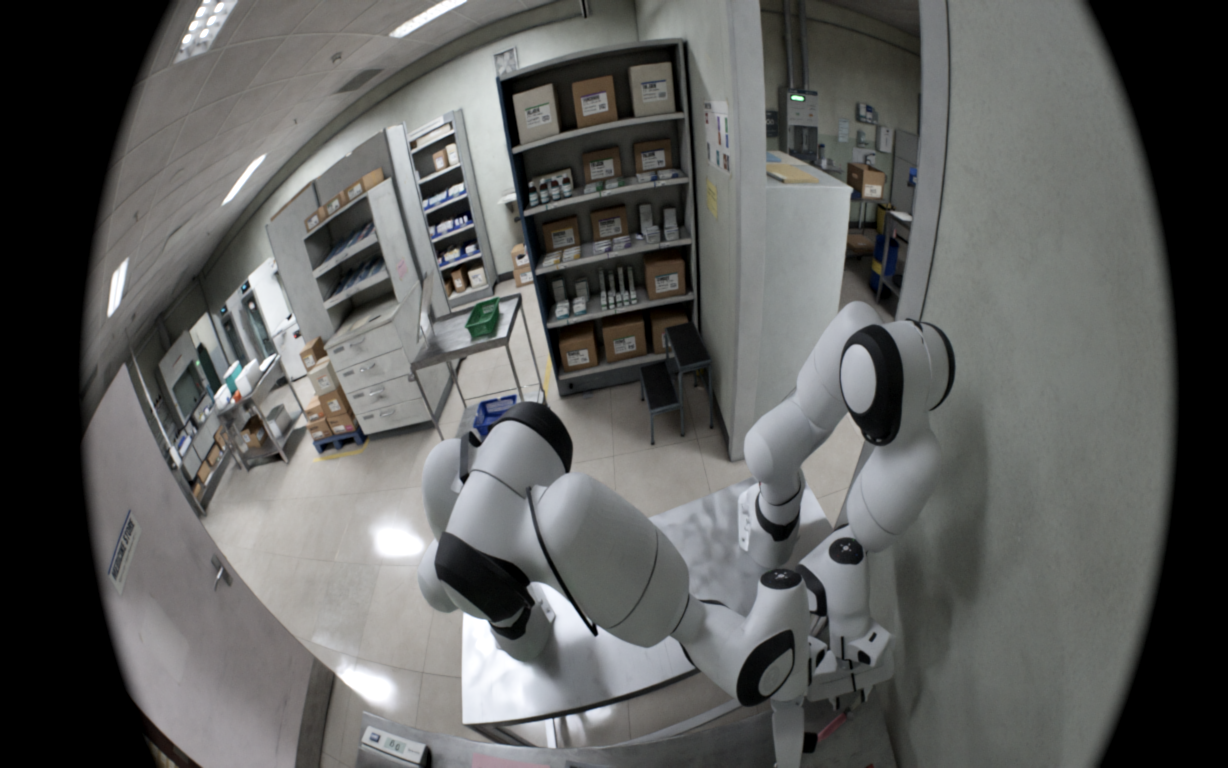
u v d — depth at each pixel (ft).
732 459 7.341
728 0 3.370
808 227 5.402
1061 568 0.571
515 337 12.280
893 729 1.826
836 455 6.958
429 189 13.412
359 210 7.714
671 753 2.015
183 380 9.664
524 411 1.322
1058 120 0.363
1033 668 0.613
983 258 1.095
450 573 0.992
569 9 10.540
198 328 12.705
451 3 7.091
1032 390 0.848
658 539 1.163
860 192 10.663
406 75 10.631
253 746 1.868
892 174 14.192
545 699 2.340
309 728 3.382
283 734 2.684
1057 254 0.583
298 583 6.061
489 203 14.257
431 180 13.230
